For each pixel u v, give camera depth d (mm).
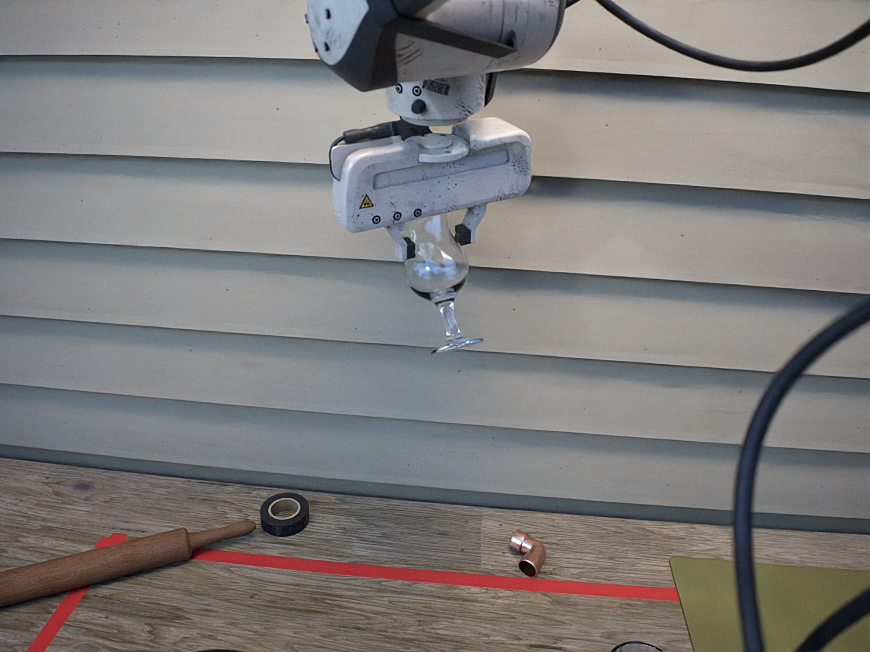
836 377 801
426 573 745
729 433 839
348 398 869
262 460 929
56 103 735
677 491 888
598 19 647
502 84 688
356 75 408
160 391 892
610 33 651
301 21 672
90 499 832
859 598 201
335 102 709
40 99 734
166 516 812
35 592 665
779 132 678
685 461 871
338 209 578
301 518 794
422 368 846
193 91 718
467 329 810
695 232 734
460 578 740
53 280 837
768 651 652
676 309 778
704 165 697
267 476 952
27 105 738
